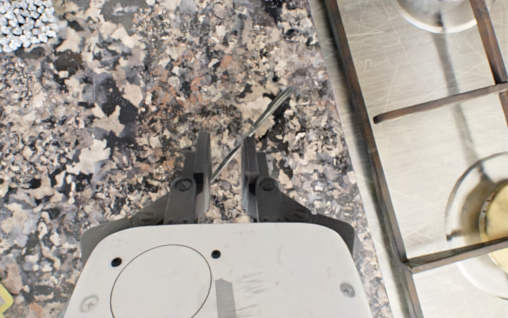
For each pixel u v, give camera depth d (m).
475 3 0.261
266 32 0.234
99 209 0.221
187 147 0.226
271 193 0.142
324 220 0.141
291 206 0.144
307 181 0.228
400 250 0.259
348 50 0.268
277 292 0.094
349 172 0.229
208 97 0.229
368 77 0.286
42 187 0.221
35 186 0.221
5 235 0.218
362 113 0.265
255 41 0.233
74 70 0.227
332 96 0.233
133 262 0.099
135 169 0.224
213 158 0.226
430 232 0.279
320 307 0.092
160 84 0.228
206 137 0.169
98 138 0.224
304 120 0.230
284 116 0.230
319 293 0.096
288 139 0.229
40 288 0.216
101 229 0.127
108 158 0.224
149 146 0.225
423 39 0.290
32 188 0.220
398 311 0.273
